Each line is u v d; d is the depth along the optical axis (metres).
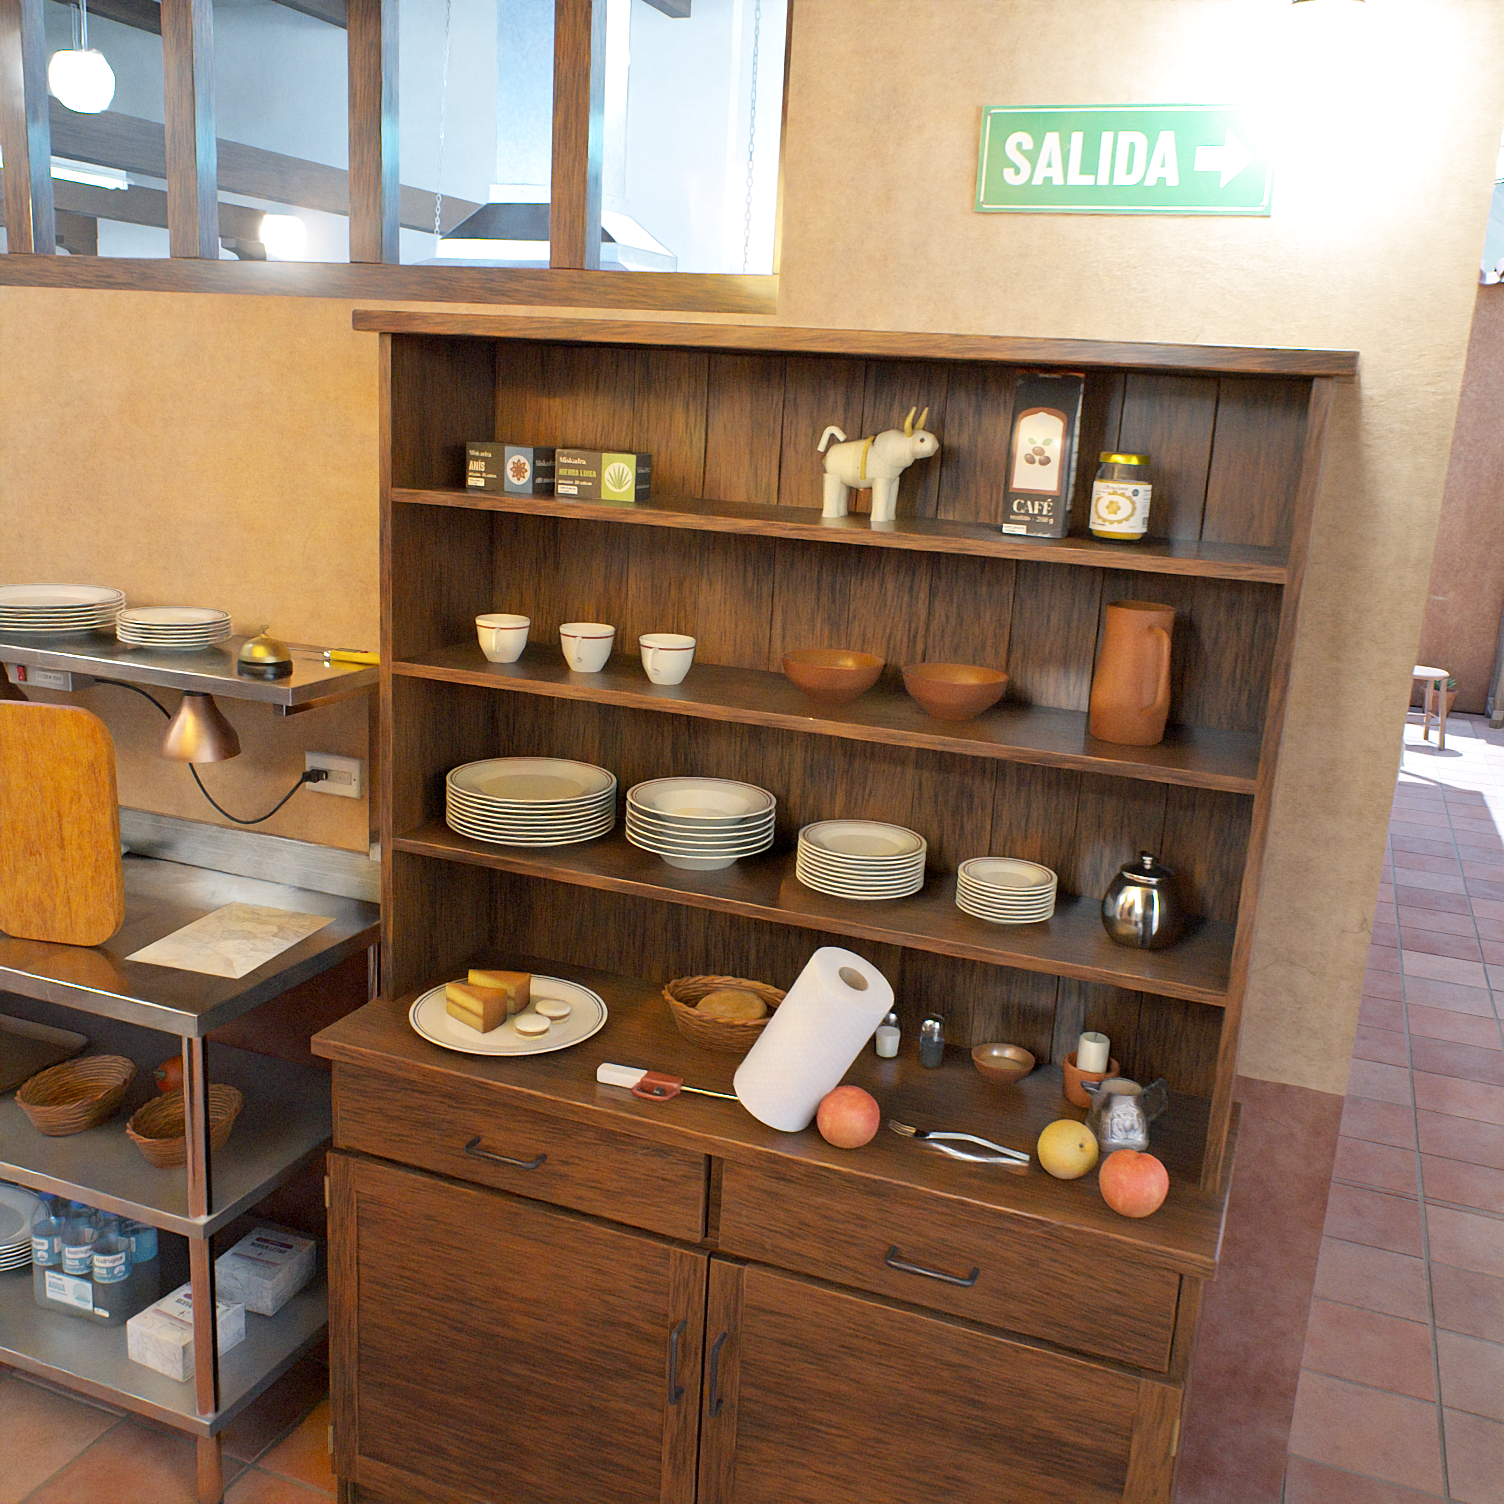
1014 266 2.091
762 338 1.906
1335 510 2.001
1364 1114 4.142
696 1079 2.184
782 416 2.249
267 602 2.690
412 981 2.433
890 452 2.057
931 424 2.166
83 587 2.779
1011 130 2.054
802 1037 1.968
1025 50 2.029
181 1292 2.609
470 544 2.415
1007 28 2.032
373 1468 2.399
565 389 2.372
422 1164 2.234
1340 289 1.945
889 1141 2.034
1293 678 1.988
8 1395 2.729
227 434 2.648
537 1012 2.336
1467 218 1.876
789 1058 1.983
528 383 2.394
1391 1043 4.628
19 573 2.897
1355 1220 3.588
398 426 2.188
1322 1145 2.178
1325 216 1.935
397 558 2.232
